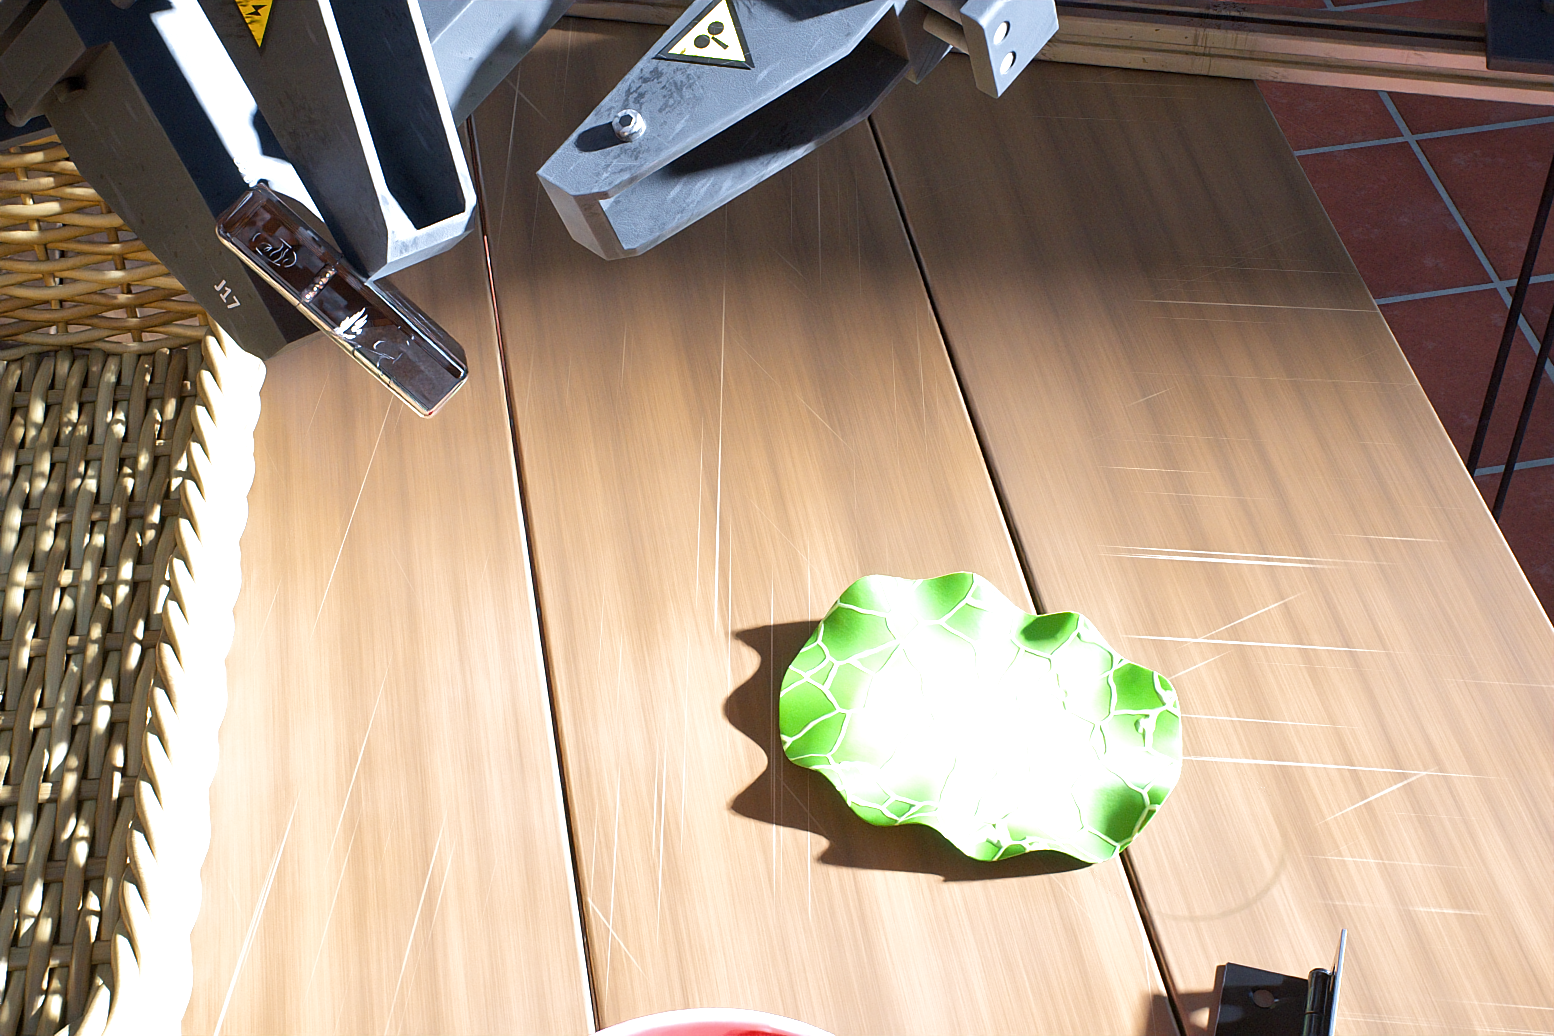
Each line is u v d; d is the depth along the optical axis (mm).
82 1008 570
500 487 698
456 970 581
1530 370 1812
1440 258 1907
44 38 475
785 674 633
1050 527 682
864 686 627
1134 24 823
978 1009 570
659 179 476
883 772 608
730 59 458
